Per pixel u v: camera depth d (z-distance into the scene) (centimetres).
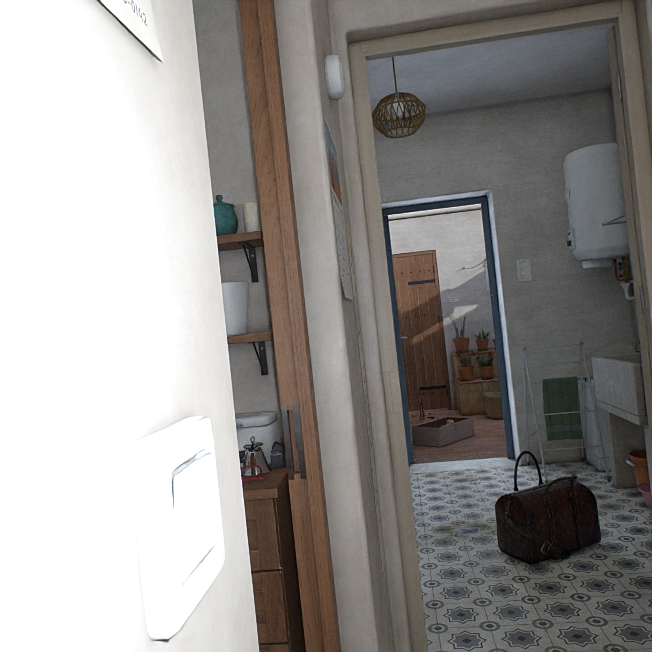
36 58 20.5
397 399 197.0
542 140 463.0
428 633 234.2
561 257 461.9
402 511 197.0
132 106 28.3
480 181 468.7
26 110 19.6
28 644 17.0
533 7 187.6
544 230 463.2
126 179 26.8
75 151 22.5
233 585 35.8
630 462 371.0
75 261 21.7
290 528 164.8
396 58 365.4
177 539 25.9
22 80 19.6
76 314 21.4
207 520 29.1
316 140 131.1
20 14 19.9
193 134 37.3
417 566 196.5
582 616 234.9
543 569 280.0
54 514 18.8
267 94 127.0
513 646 219.2
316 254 131.3
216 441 35.5
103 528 21.7
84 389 21.4
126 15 27.8
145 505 24.2
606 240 414.3
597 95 458.1
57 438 19.4
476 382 709.8
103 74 25.6
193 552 27.1
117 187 25.8
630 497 366.7
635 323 455.2
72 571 19.5
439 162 472.2
